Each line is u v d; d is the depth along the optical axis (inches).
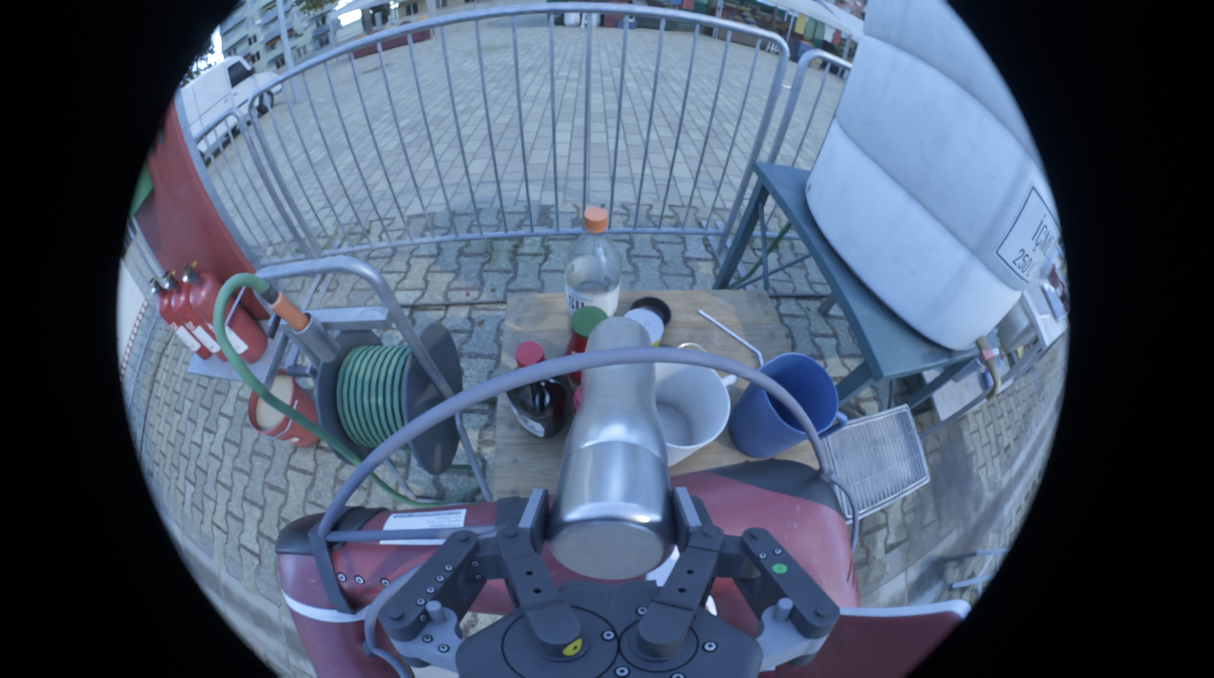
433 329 26.84
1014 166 7.02
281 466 36.22
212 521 25.52
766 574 3.36
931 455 39.53
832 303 55.04
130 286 27.50
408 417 21.10
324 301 55.81
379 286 16.29
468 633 27.69
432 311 55.24
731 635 2.42
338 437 22.36
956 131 10.33
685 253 65.75
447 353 29.98
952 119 10.18
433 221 69.99
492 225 69.10
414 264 61.87
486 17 29.16
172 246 16.13
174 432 31.84
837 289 23.52
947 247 14.79
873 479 27.80
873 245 20.61
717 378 18.59
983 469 34.67
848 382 23.01
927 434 38.38
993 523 25.66
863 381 21.23
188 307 17.67
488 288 58.61
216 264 20.40
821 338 54.66
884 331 20.63
